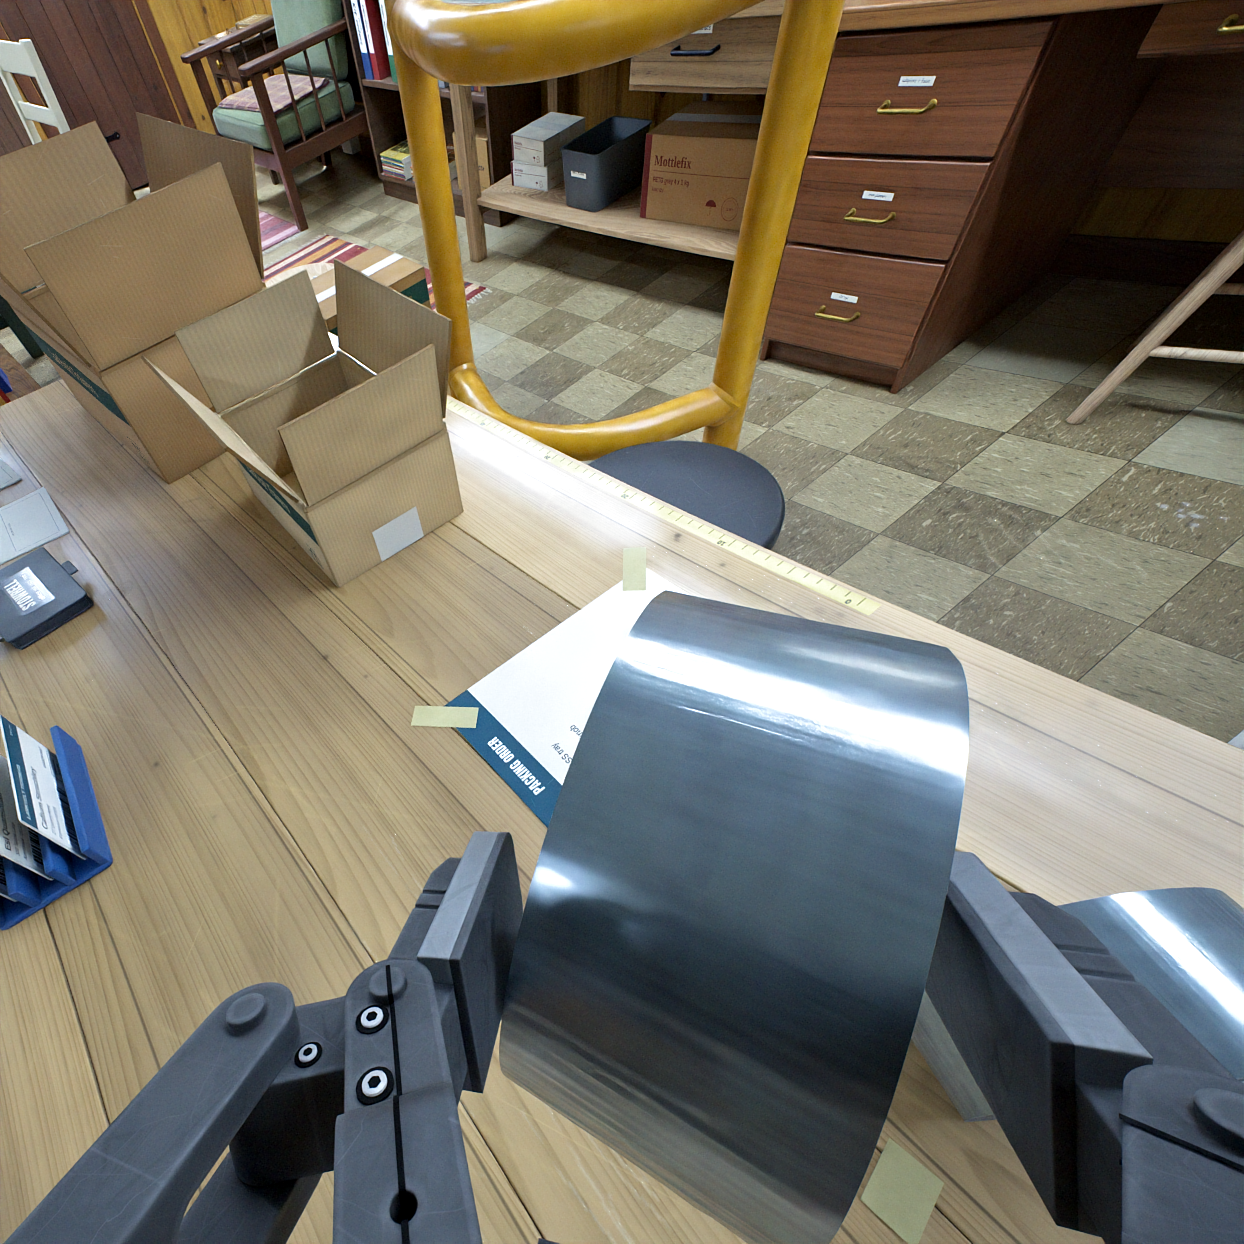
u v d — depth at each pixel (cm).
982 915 8.9
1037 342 195.9
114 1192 7.1
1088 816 36.5
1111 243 201.2
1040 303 205.6
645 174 239.8
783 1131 9.2
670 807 9.9
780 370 214.3
